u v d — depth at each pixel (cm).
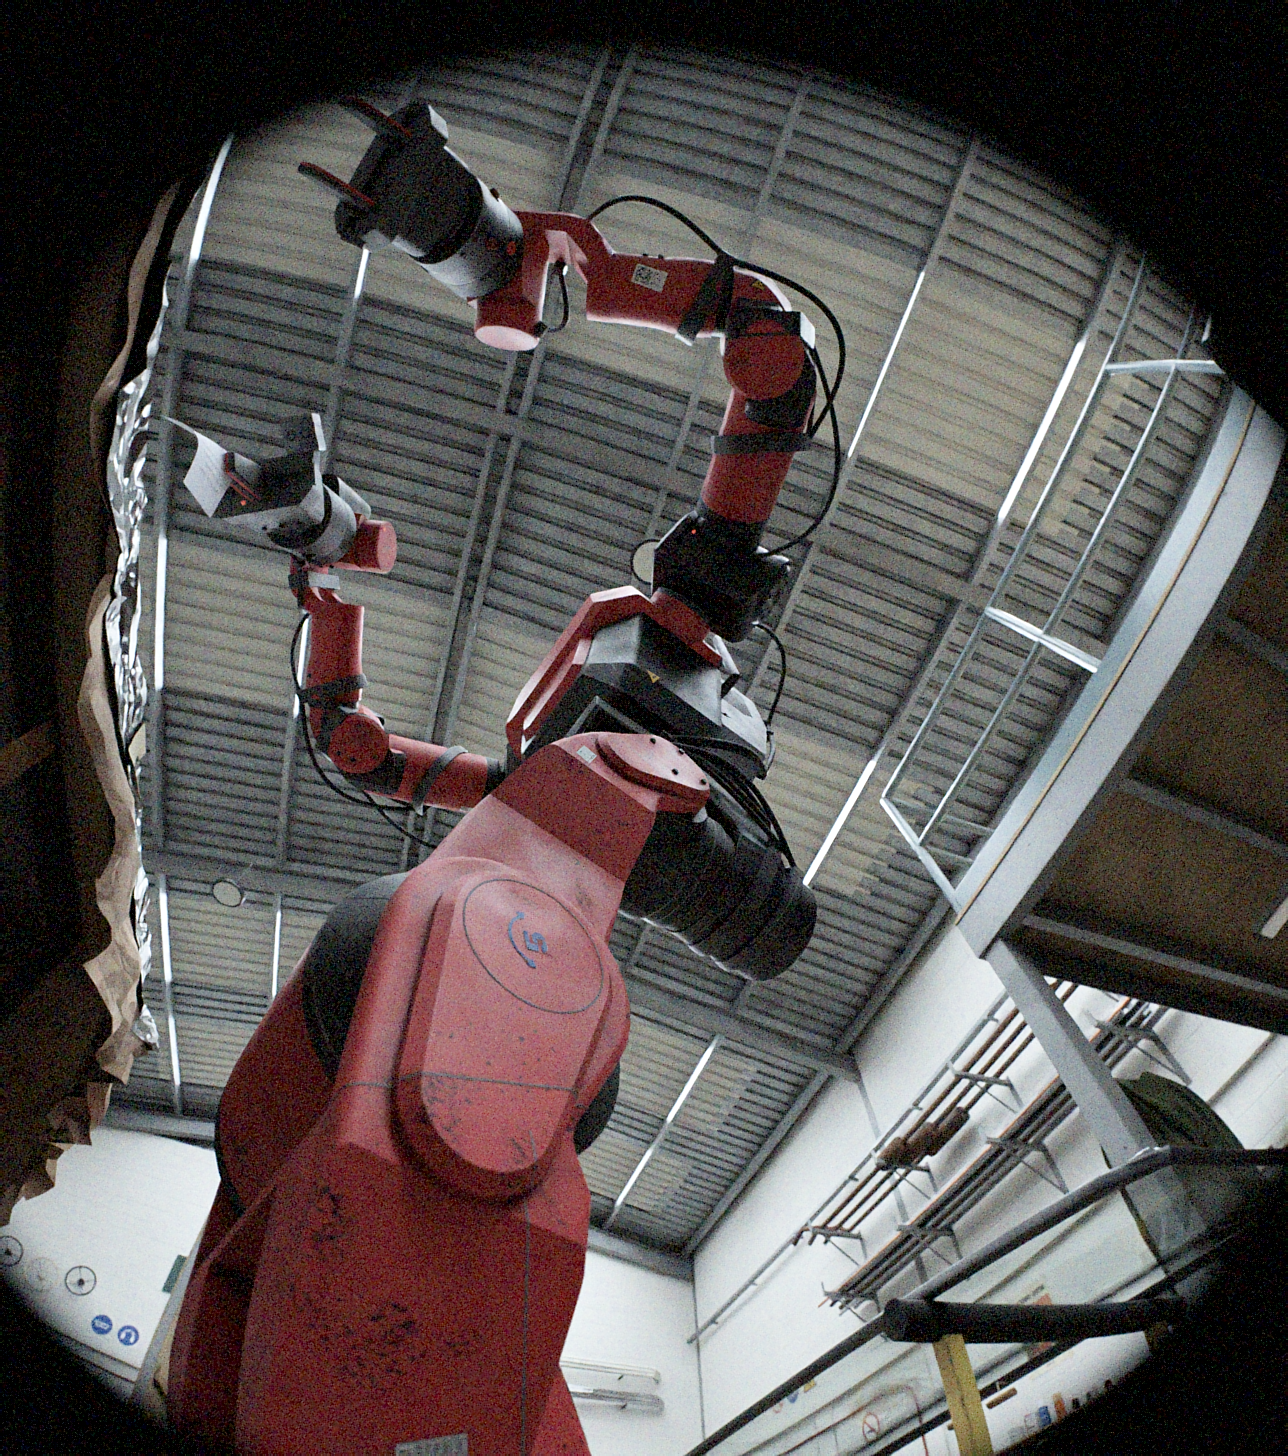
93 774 41.9
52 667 37.7
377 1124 17.5
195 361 464.1
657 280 59.2
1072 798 219.4
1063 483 470.4
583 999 25.3
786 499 515.4
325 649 85.1
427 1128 17.5
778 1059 761.9
